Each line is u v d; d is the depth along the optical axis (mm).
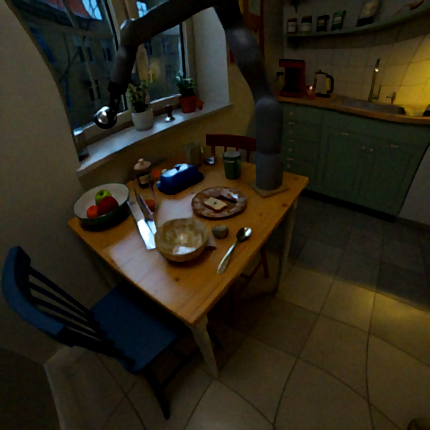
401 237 1610
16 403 662
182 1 555
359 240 1652
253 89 768
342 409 825
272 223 756
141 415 837
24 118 633
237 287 1426
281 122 759
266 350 1049
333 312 1186
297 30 1884
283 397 854
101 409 866
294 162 2054
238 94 1654
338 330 1084
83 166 862
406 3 1495
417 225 1670
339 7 1653
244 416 813
